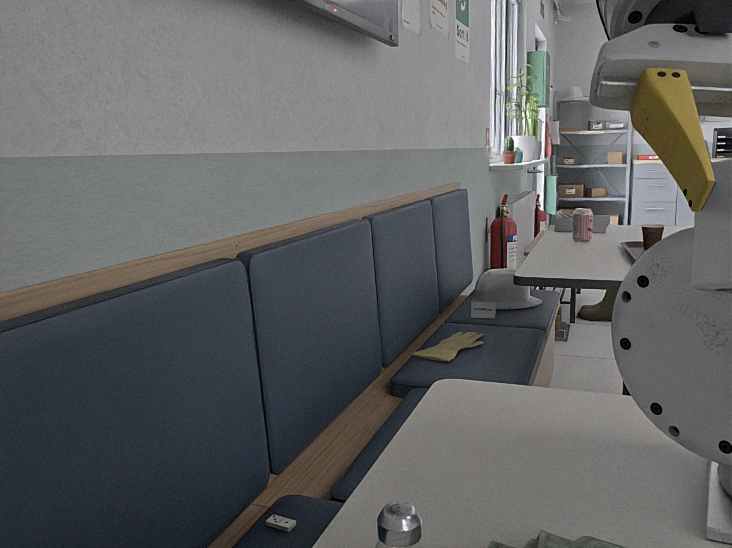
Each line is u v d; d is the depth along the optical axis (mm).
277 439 1210
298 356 1296
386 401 1748
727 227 308
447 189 2678
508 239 3554
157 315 902
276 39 1297
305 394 1319
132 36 909
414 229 2085
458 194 2711
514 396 875
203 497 986
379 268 1768
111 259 886
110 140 876
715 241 312
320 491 1293
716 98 360
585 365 3184
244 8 1181
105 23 859
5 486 669
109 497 806
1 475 666
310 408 1337
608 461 688
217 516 1019
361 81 1746
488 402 857
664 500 610
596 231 2492
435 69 2470
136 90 920
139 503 856
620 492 626
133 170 921
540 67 5053
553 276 1677
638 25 411
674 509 594
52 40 779
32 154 758
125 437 836
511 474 666
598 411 818
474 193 3286
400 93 2072
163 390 909
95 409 789
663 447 716
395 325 1871
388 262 1833
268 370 1189
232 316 1077
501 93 4058
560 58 7645
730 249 305
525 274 1714
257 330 1163
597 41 7473
